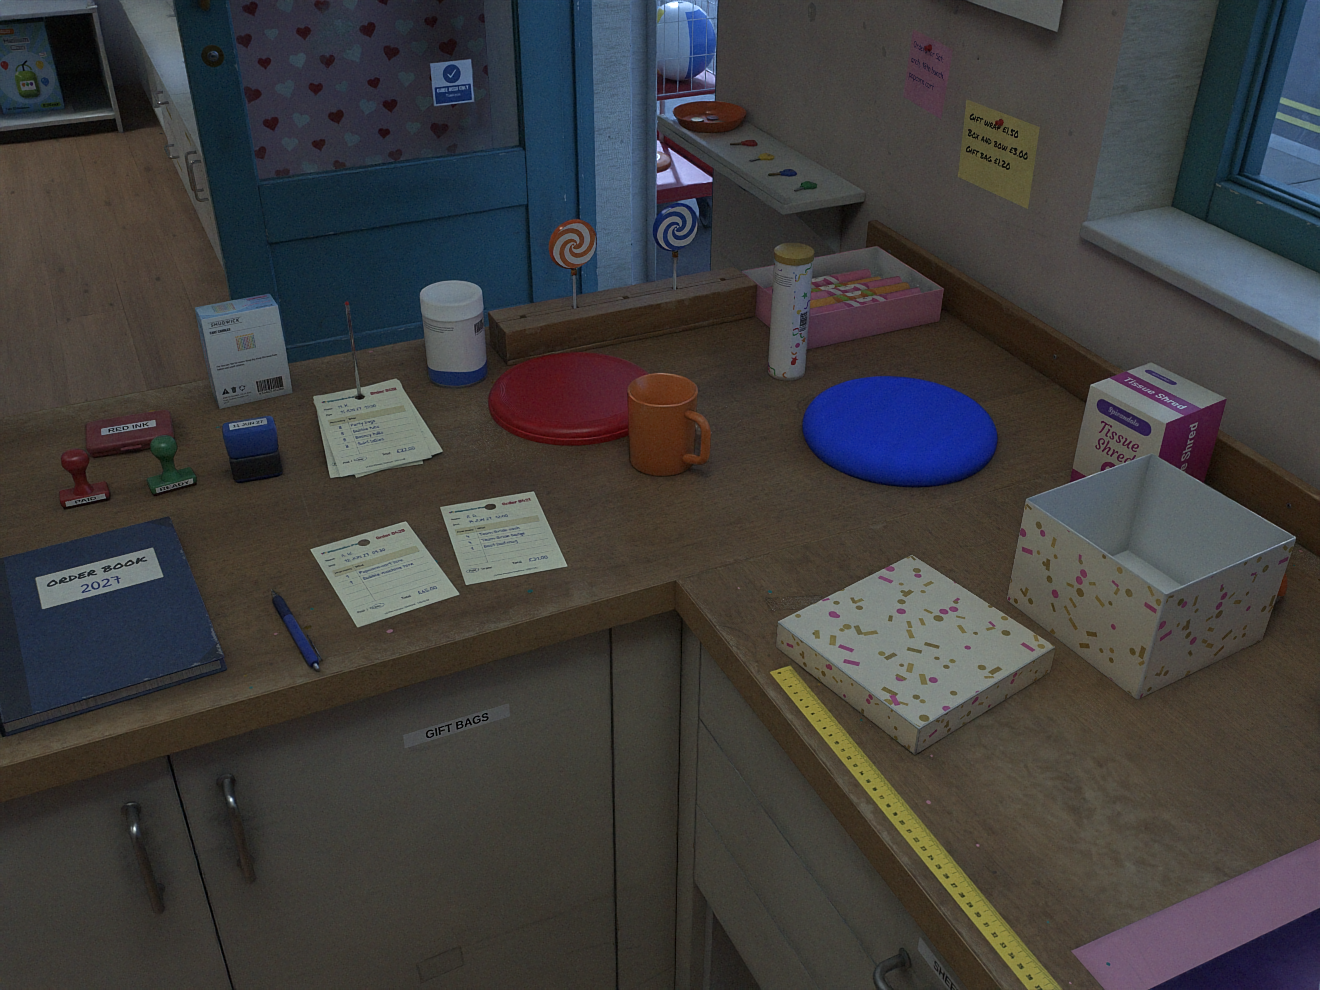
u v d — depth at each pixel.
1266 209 1.519
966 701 1.116
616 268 3.625
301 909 1.334
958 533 1.381
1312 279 1.454
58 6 5.141
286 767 1.231
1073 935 0.948
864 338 1.773
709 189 4.441
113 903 1.223
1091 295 1.625
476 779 1.349
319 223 3.097
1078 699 1.163
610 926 1.574
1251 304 1.396
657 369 1.689
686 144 2.232
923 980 1.049
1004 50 1.668
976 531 1.385
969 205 1.806
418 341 1.750
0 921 1.177
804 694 1.164
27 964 1.215
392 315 3.310
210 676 1.176
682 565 1.327
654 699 1.405
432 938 1.444
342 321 3.259
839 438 1.487
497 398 1.578
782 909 1.292
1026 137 1.634
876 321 1.769
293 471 1.470
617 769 1.436
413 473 1.470
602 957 1.598
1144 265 1.516
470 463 1.489
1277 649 1.225
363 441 1.502
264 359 1.584
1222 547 1.246
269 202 3.020
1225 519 1.233
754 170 2.105
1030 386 1.662
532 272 3.409
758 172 2.097
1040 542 1.217
